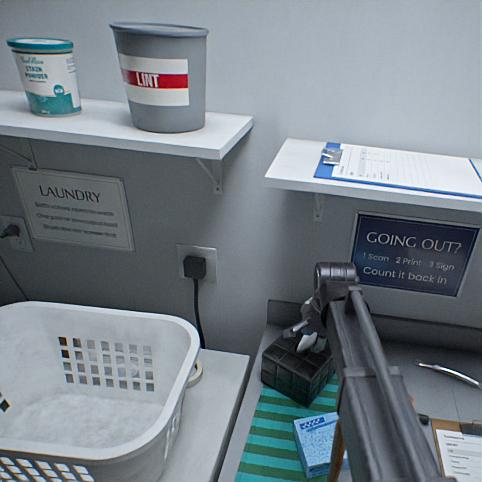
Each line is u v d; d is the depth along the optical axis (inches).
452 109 34.46
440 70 33.04
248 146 38.41
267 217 42.11
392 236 41.25
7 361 37.29
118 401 40.67
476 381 42.39
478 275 42.54
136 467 29.56
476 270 42.26
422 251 41.71
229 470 33.29
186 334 36.00
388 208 39.89
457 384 42.85
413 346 47.23
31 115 31.91
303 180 28.84
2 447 25.71
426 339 46.92
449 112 34.62
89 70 36.59
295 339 40.85
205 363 45.90
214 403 41.49
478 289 43.43
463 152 36.20
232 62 34.72
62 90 31.28
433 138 35.90
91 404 40.16
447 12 30.94
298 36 33.06
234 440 35.58
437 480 15.81
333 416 36.18
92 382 40.23
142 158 40.42
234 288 47.57
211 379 44.05
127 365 39.09
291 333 32.61
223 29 33.48
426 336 46.69
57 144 40.80
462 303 44.63
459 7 30.68
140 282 48.92
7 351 37.16
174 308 50.43
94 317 37.15
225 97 36.32
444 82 33.47
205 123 33.66
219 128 32.70
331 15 32.00
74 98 32.35
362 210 40.35
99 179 42.09
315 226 41.95
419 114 35.00
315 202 40.37
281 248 43.87
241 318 49.89
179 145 28.56
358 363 21.68
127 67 28.21
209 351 47.49
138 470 30.07
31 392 39.48
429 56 32.62
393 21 31.69
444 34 31.71
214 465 36.19
